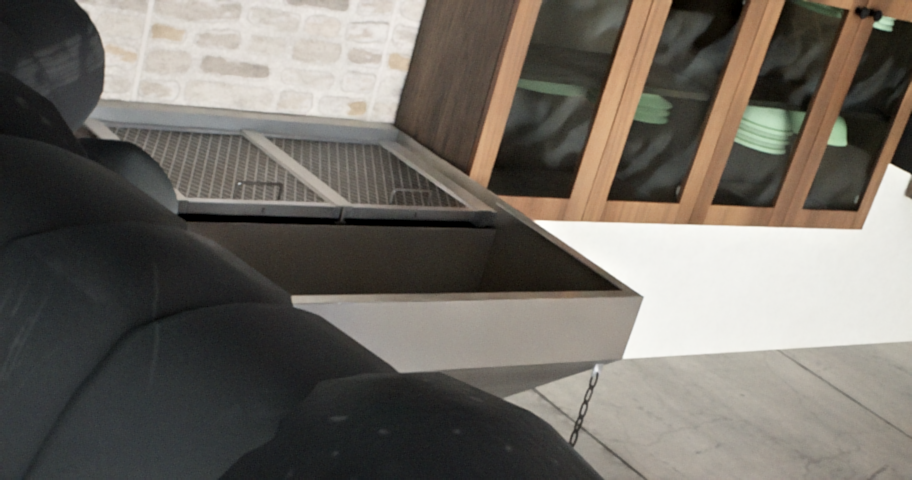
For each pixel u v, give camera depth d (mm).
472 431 54
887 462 4352
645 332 4478
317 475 52
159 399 55
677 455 3945
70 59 116
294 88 3234
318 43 3209
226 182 2825
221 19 3032
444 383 59
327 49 3229
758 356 4857
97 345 56
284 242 2825
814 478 4082
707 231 4419
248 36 3096
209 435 54
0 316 57
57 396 56
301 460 53
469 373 2701
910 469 4356
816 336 5099
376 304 2415
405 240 3019
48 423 56
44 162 65
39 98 74
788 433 4325
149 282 59
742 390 4530
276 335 60
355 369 61
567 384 4159
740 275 4637
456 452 53
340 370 60
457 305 2536
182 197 2657
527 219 3076
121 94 2980
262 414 55
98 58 120
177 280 60
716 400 4390
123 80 2963
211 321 58
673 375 4470
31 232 60
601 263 4187
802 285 4885
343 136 3317
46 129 73
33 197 61
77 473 55
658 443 3979
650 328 4483
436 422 55
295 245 2846
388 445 53
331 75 3275
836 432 4448
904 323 5434
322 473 52
